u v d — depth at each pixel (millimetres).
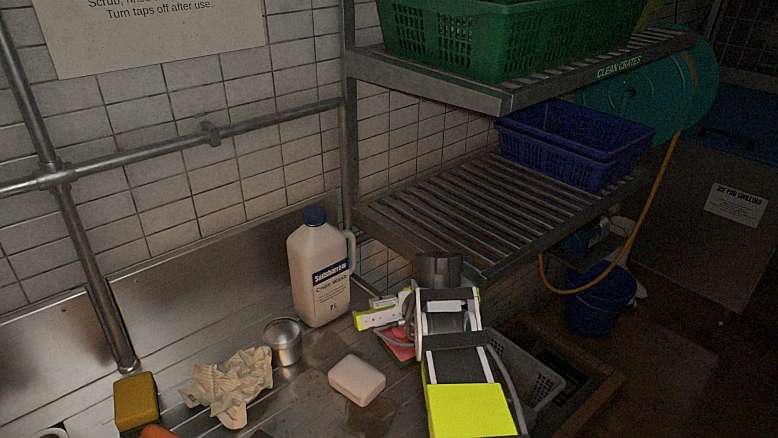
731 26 2131
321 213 984
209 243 1004
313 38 993
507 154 1454
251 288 1124
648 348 2195
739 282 2147
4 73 695
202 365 933
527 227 1161
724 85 2180
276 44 946
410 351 1006
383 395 943
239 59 910
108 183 848
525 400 1853
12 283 812
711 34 2198
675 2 2011
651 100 1558
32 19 691
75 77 749
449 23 853
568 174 1318
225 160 975
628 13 1002
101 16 739
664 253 2354
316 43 1002
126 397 882
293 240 1004
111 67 775
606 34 987
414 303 576
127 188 872
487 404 449
